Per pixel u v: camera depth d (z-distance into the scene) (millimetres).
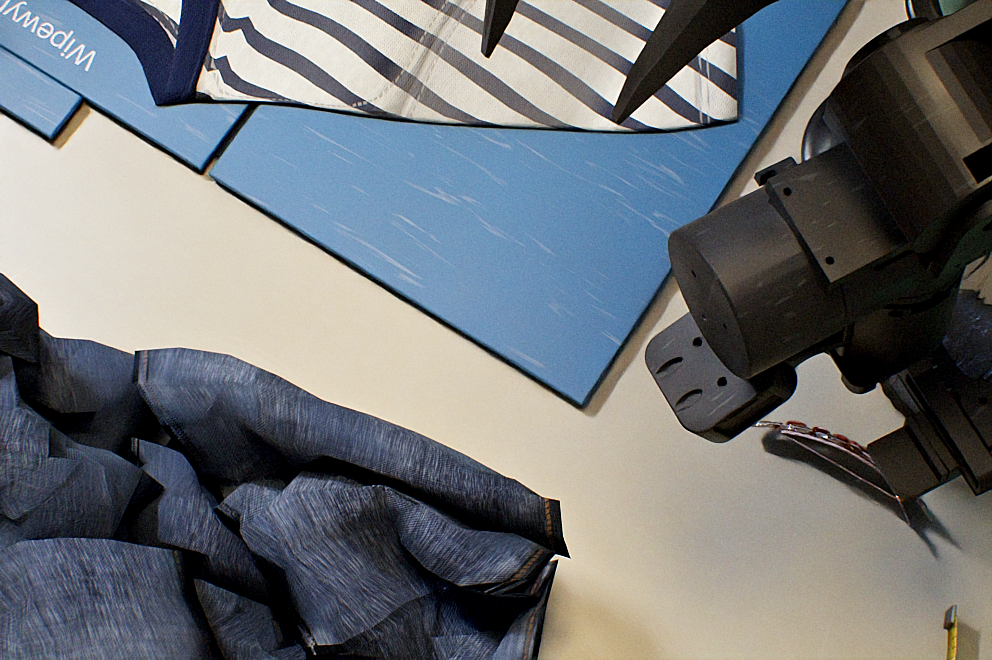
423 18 1091
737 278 750
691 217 1062
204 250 1061
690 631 1002
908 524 1022
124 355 1010
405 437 921
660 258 1054
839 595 1009
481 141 1074
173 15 1092
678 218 1062
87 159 1077
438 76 1081
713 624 1003
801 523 1021
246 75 1080
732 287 750
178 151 1068
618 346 1039
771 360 768
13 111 1074
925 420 863
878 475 1030
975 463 840
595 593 1007
